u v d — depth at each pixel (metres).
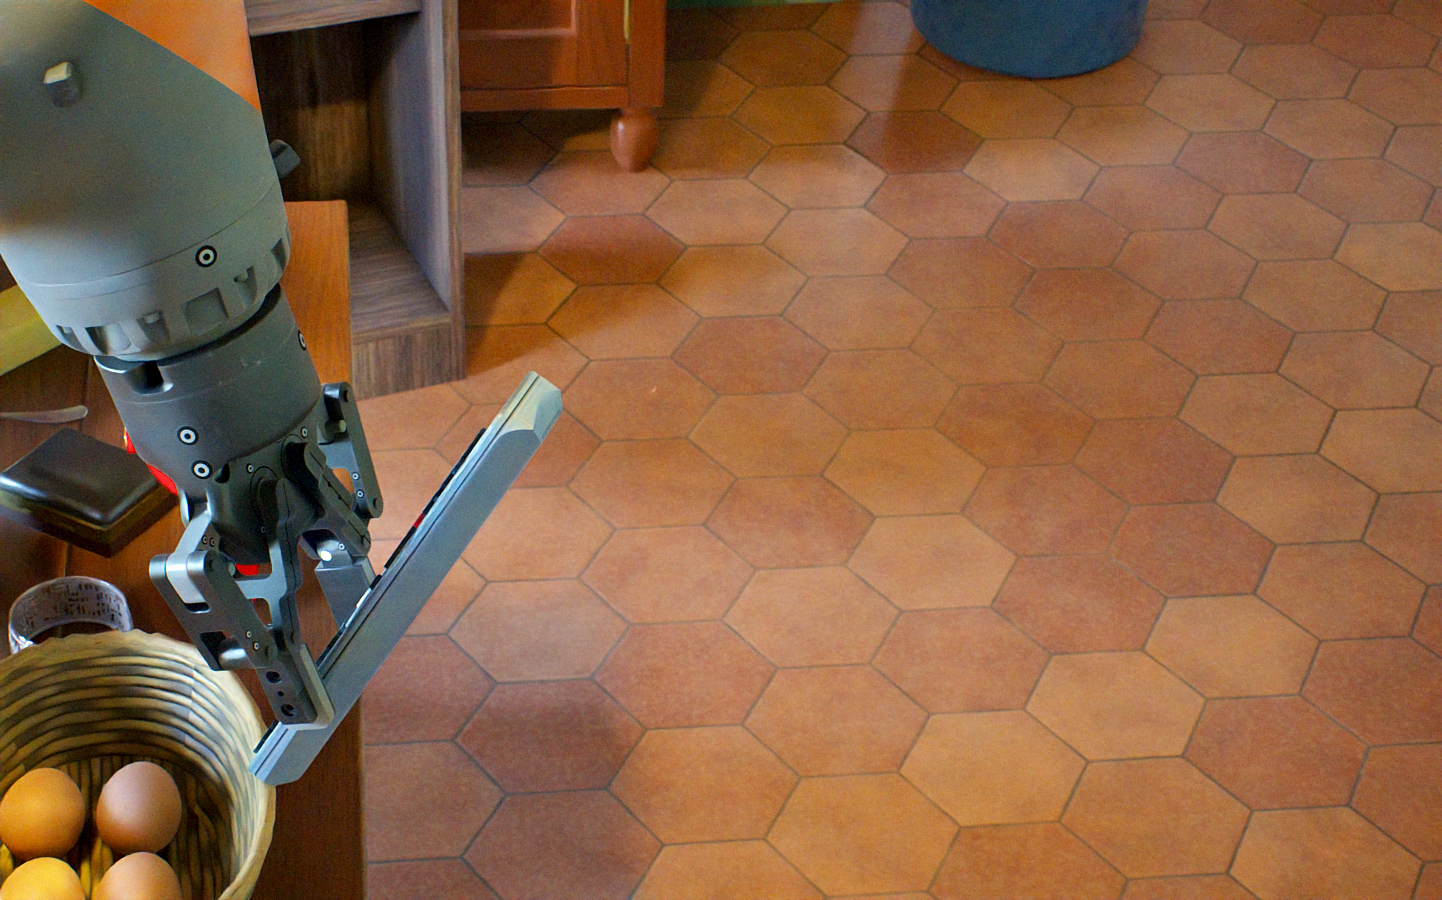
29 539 1.683
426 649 2.795
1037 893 2.551
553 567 2.910
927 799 2.646
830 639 2.832
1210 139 3.697
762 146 3.639
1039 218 3.518
